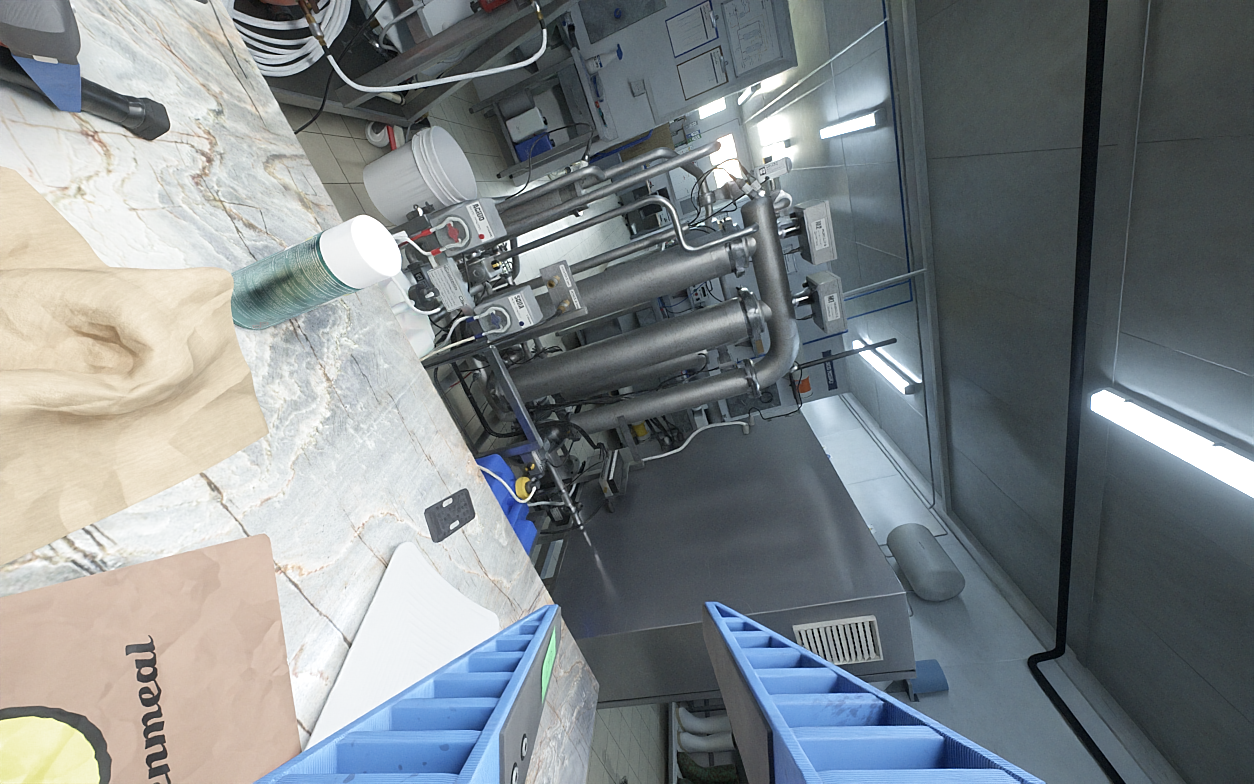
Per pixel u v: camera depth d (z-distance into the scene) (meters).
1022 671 3.241
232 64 0.550
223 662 0.380
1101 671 2.938
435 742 0.079
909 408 4.893
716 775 3.120
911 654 1.160
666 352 1.667
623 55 3.142
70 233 0.355
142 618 0.340
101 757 0.302
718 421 4.068
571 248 4.778
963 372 3.584
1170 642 2.325
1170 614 2.276
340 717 0.447
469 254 1.430
